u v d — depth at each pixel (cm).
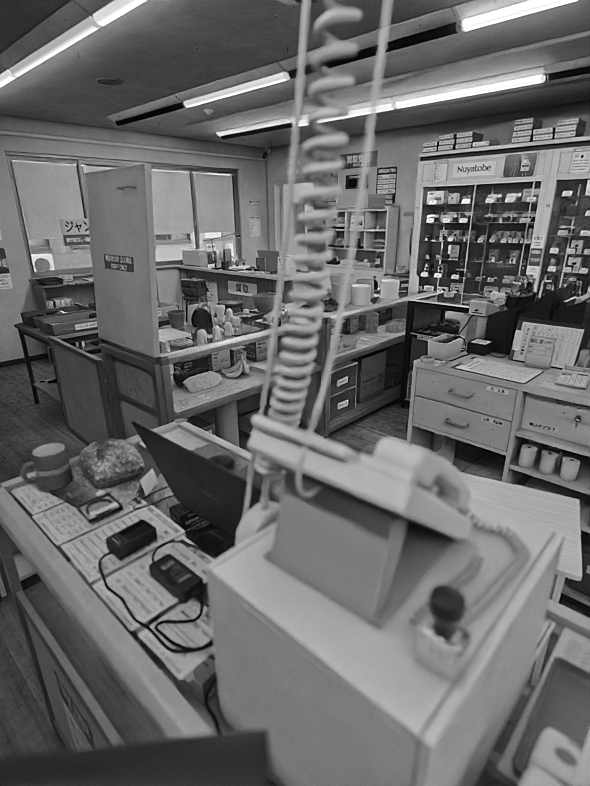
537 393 179.8
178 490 101.4
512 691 58.2
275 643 47.4
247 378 290.9
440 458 44.9
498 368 201.1
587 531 181.4
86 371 280.8
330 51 39.4
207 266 607.4
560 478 185.4
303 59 42.7
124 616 79.7
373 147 584.2
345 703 41.6
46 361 537.1
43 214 518.1
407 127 546.5
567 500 151.8
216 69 326.6
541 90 390.3
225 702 60.5
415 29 250.7
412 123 526.0
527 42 280.6
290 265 515.1
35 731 149.9
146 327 220.6
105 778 26.8
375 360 387.2
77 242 376.1
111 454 116.2
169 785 26.4
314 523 49.7
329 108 41.2
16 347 523.3
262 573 52.4
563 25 255.8
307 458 44.8
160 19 243.1
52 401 419.7
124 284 227.2
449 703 38.3
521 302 215.9
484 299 362.3
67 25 240.5
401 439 342.5
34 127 484.6
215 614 55.4
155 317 216.1
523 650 56.5
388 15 32.8
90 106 431.5
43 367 515.6
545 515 144.4
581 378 183.0
